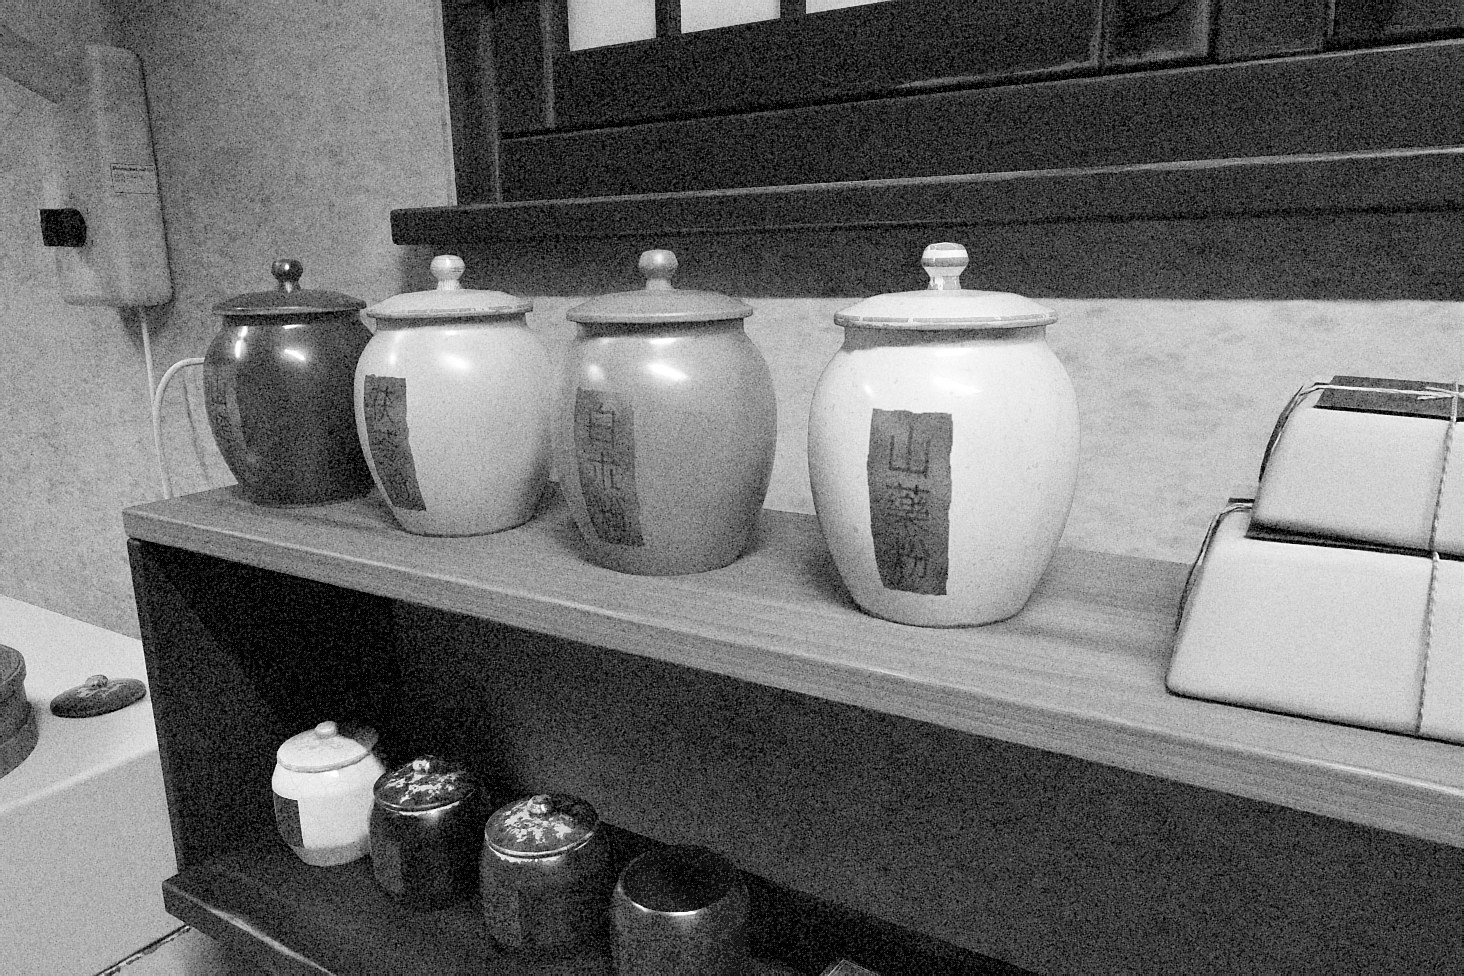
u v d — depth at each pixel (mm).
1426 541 325
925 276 561
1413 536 327
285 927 661
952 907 631
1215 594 352
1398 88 439
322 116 794
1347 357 463
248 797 767
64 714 829
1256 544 348
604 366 481
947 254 426
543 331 717
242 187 865
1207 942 550
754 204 575
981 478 397
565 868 601
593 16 677
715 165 625
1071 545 547
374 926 660
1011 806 596
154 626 694
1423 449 323
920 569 415
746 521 516
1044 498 409
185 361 802
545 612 485
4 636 1022
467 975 613
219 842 750
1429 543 324
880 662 399
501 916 605
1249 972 541
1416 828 305
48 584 1206
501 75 702
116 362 1028
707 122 622
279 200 842
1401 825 307
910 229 560
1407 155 413
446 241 709
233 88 845
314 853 716
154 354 988
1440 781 303
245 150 853
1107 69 501
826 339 601
